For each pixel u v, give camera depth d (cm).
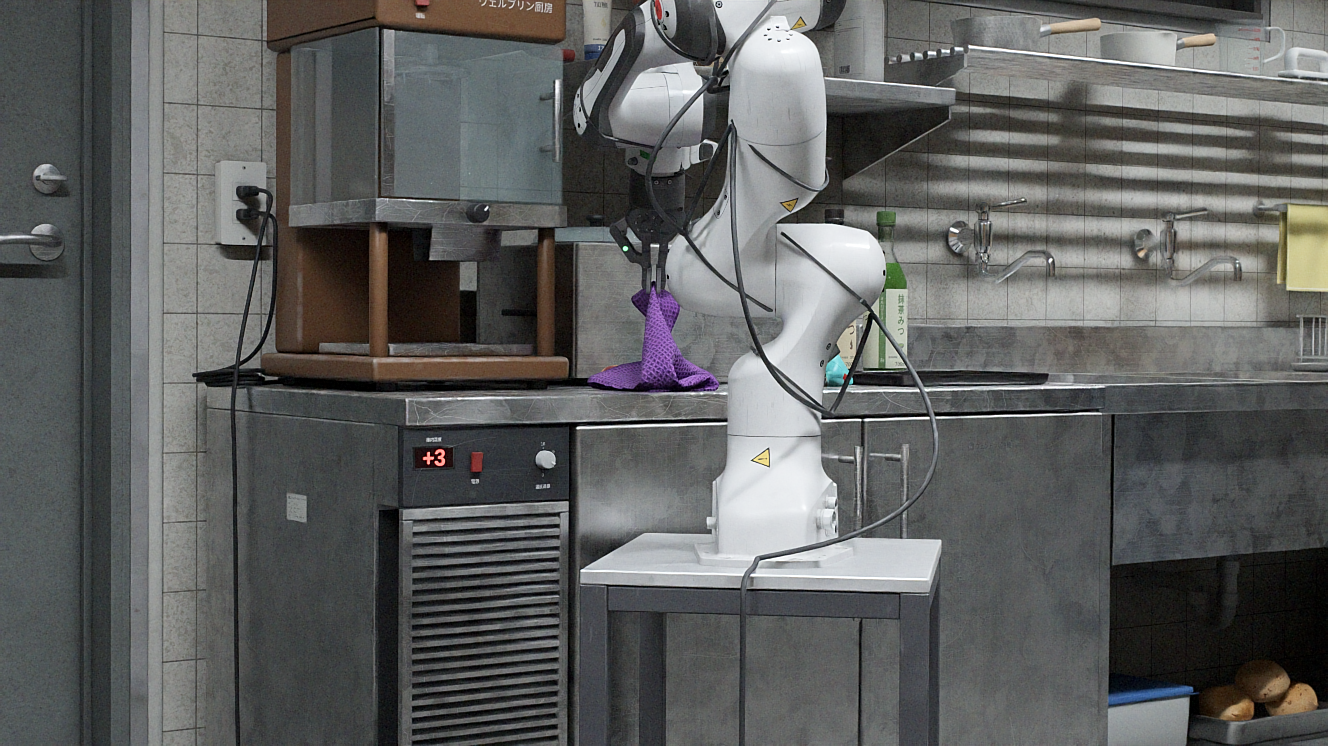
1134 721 359.1
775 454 250.7
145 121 309.4
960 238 395.0
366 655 271.7
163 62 311.0
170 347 312.2
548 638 276.6
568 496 277.1
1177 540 347.2
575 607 277.8
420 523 265.6
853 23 364.1
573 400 276.4
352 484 274.4
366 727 271.8
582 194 351.6
